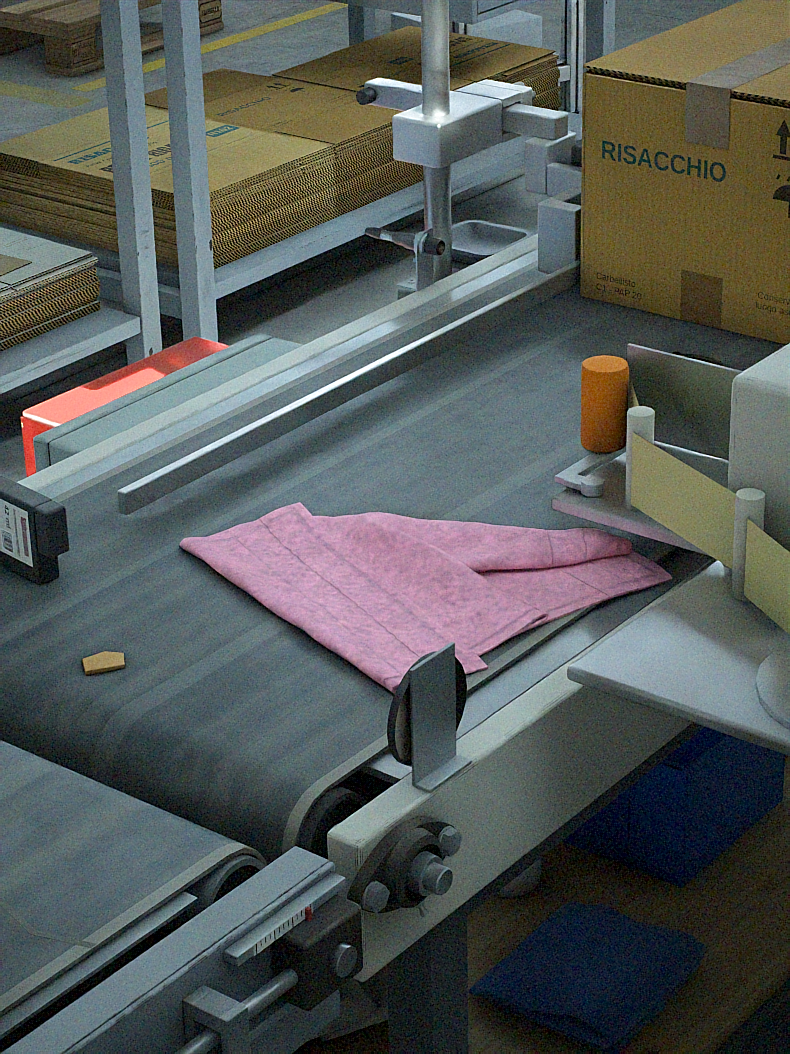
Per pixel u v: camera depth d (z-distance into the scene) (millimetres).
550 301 2538
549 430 2234
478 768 1726
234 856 1618
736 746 2522
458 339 2401
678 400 2048
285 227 4507
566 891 2505
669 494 1900
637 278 2495
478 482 2135
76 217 4497
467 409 2284
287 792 1689
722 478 2012
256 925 1553
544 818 1823
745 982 2359
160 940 1653
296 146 4550
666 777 2462
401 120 2585
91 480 2158
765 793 2611
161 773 1744
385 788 1822
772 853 2559
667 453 1889
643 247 2476
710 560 2000
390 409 2288
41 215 4550
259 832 1691
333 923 1570
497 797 1759
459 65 5079
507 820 1779
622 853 2540
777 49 2471
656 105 2403
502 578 1961
